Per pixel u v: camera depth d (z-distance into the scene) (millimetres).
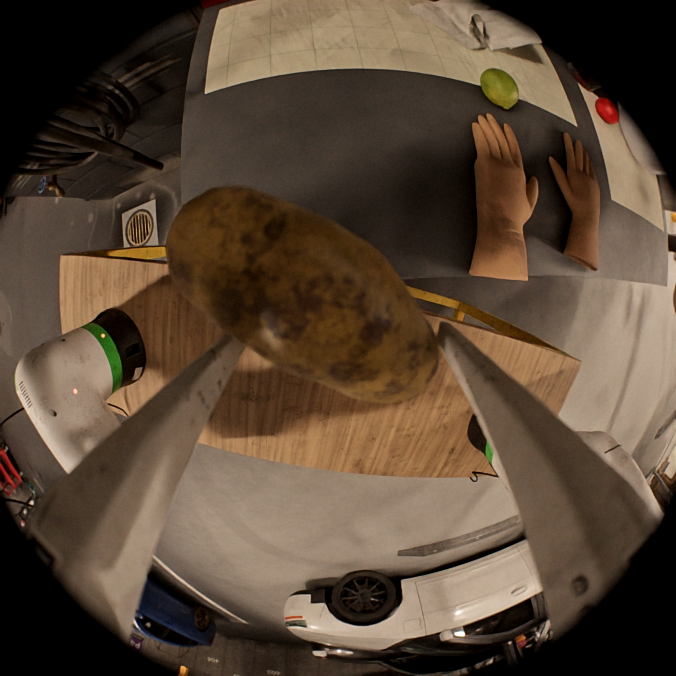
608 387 1514
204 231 53
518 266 273
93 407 250
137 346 400
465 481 1657
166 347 409
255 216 56
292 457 491
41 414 174
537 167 260
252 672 3406
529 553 1691
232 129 241
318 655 2119
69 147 286
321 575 2110
